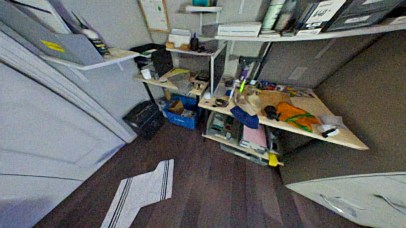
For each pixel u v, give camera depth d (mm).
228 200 954
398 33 708
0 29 616
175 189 999
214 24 937
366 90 698
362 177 638
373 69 714
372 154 612
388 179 595
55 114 797
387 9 582
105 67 914
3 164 734
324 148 784
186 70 1300
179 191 989
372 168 604
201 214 895
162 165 1136
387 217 777
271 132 1139
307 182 862
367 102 676
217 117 1380
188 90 960
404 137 562
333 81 872
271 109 708
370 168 608
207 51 1042
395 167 561
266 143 1005
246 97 868
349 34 606
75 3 754
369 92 685
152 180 1032
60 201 992
